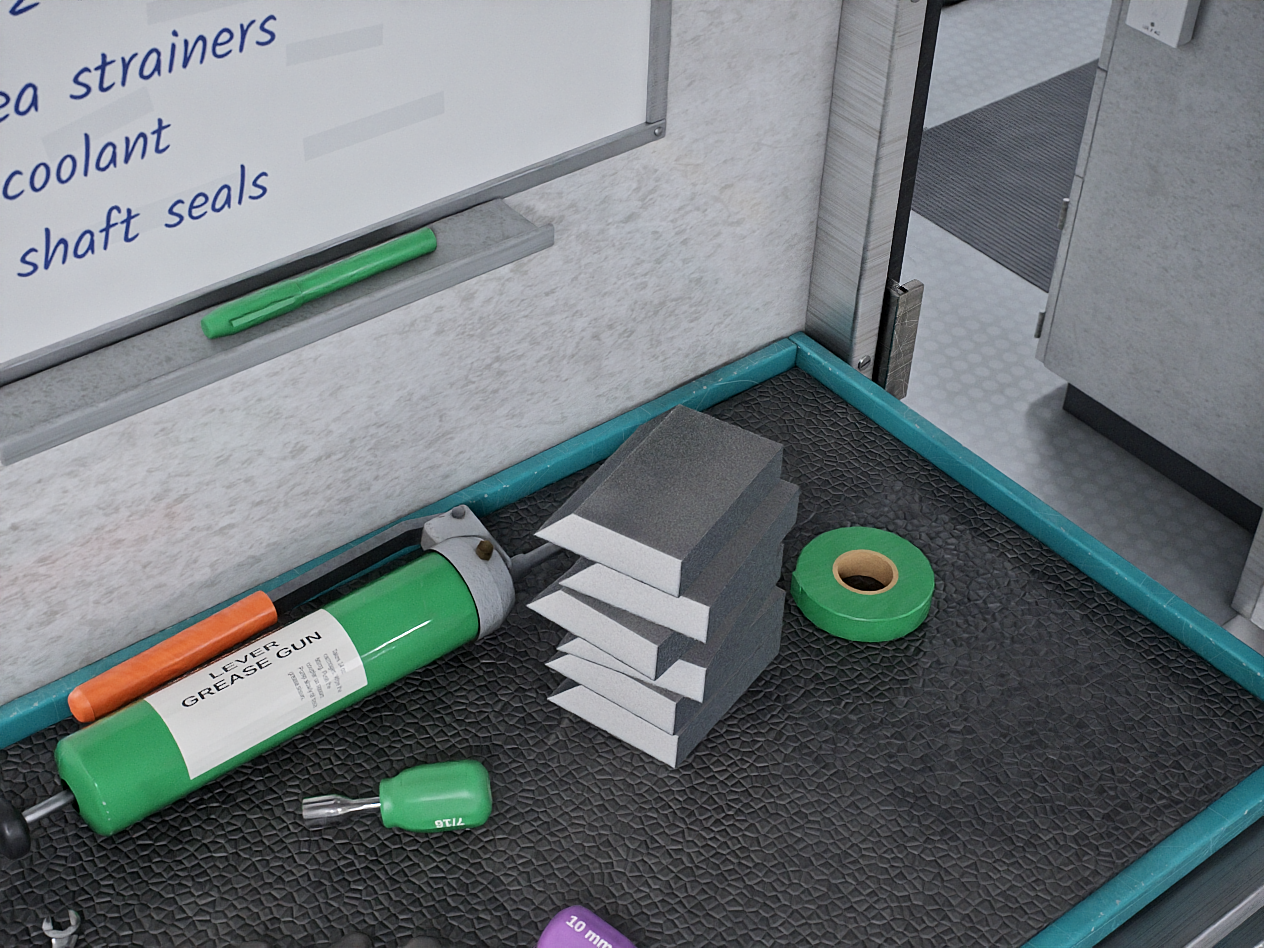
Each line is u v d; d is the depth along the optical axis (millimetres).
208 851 980
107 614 1054
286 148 949
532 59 1023
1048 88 3681
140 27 859
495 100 1022
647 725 1029
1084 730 1066
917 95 1257
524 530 1179
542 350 1170
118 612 1058
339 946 926
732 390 1291
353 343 1063
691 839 997
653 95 1092
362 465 1121
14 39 823
